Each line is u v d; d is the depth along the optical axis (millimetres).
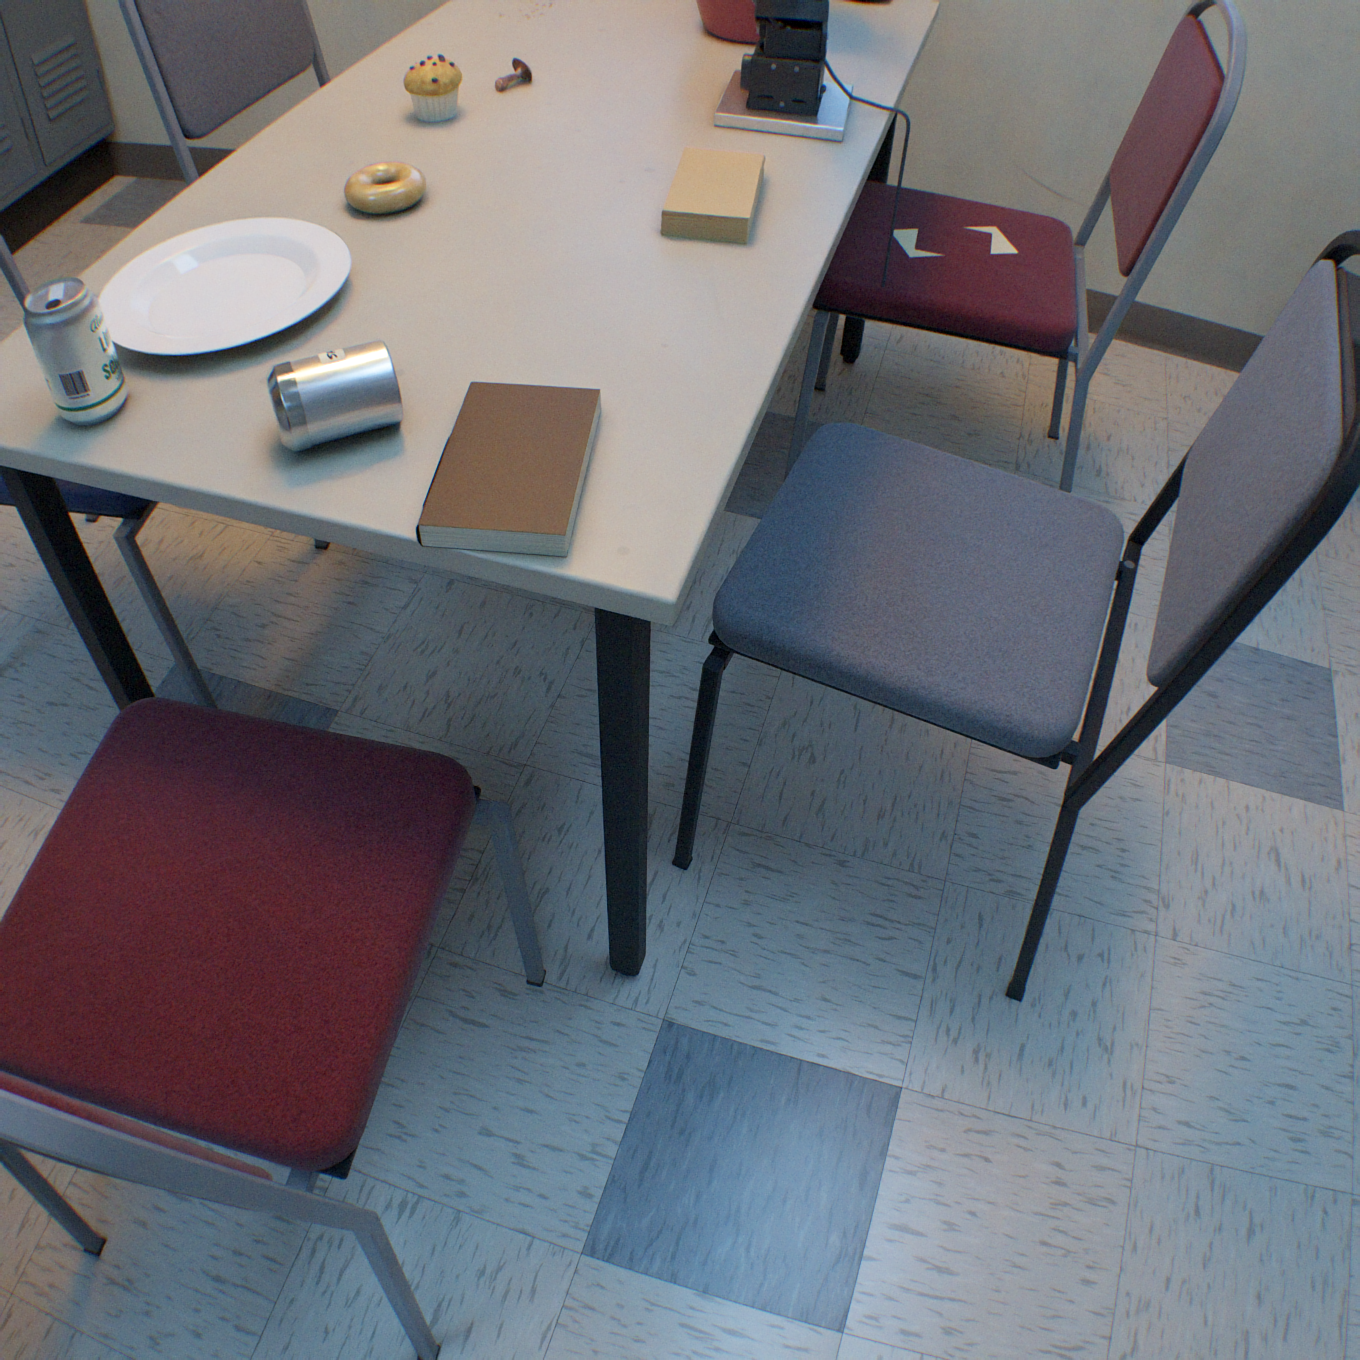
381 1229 843
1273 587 808
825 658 1135
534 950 1309
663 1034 1360
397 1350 1109
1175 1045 1356
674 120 1319
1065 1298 1159
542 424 881
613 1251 1192
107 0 2404
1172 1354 1113
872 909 1478
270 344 989
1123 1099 1312
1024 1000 1397
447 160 1236
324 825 977
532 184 1195
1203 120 1246
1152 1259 1184
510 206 1161
